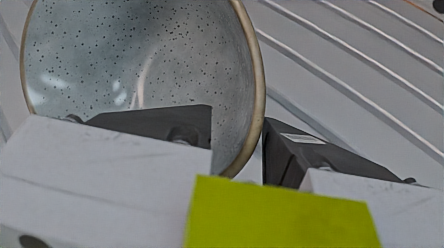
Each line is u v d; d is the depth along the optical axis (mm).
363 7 336
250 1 344
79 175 59
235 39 143
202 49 170
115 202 56
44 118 70
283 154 99
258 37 318
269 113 252
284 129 121
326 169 81
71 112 165
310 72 291
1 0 389
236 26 130
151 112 104
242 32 122
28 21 150
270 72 278
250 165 226
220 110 161
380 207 68
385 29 312
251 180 219
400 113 247
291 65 282
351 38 304
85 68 170
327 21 320
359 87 265
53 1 150
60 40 159
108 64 177
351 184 73
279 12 341
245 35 118
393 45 307
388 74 279
